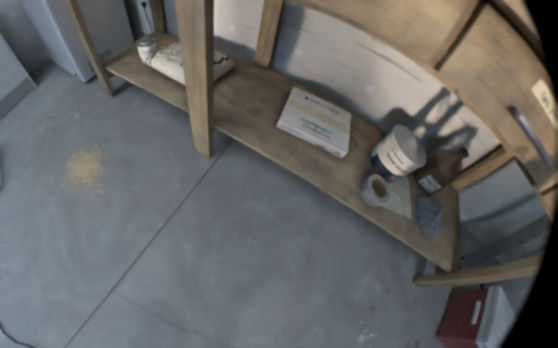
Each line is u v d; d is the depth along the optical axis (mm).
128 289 590
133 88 1178
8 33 989
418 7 124
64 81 1270
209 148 826
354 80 740
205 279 632
